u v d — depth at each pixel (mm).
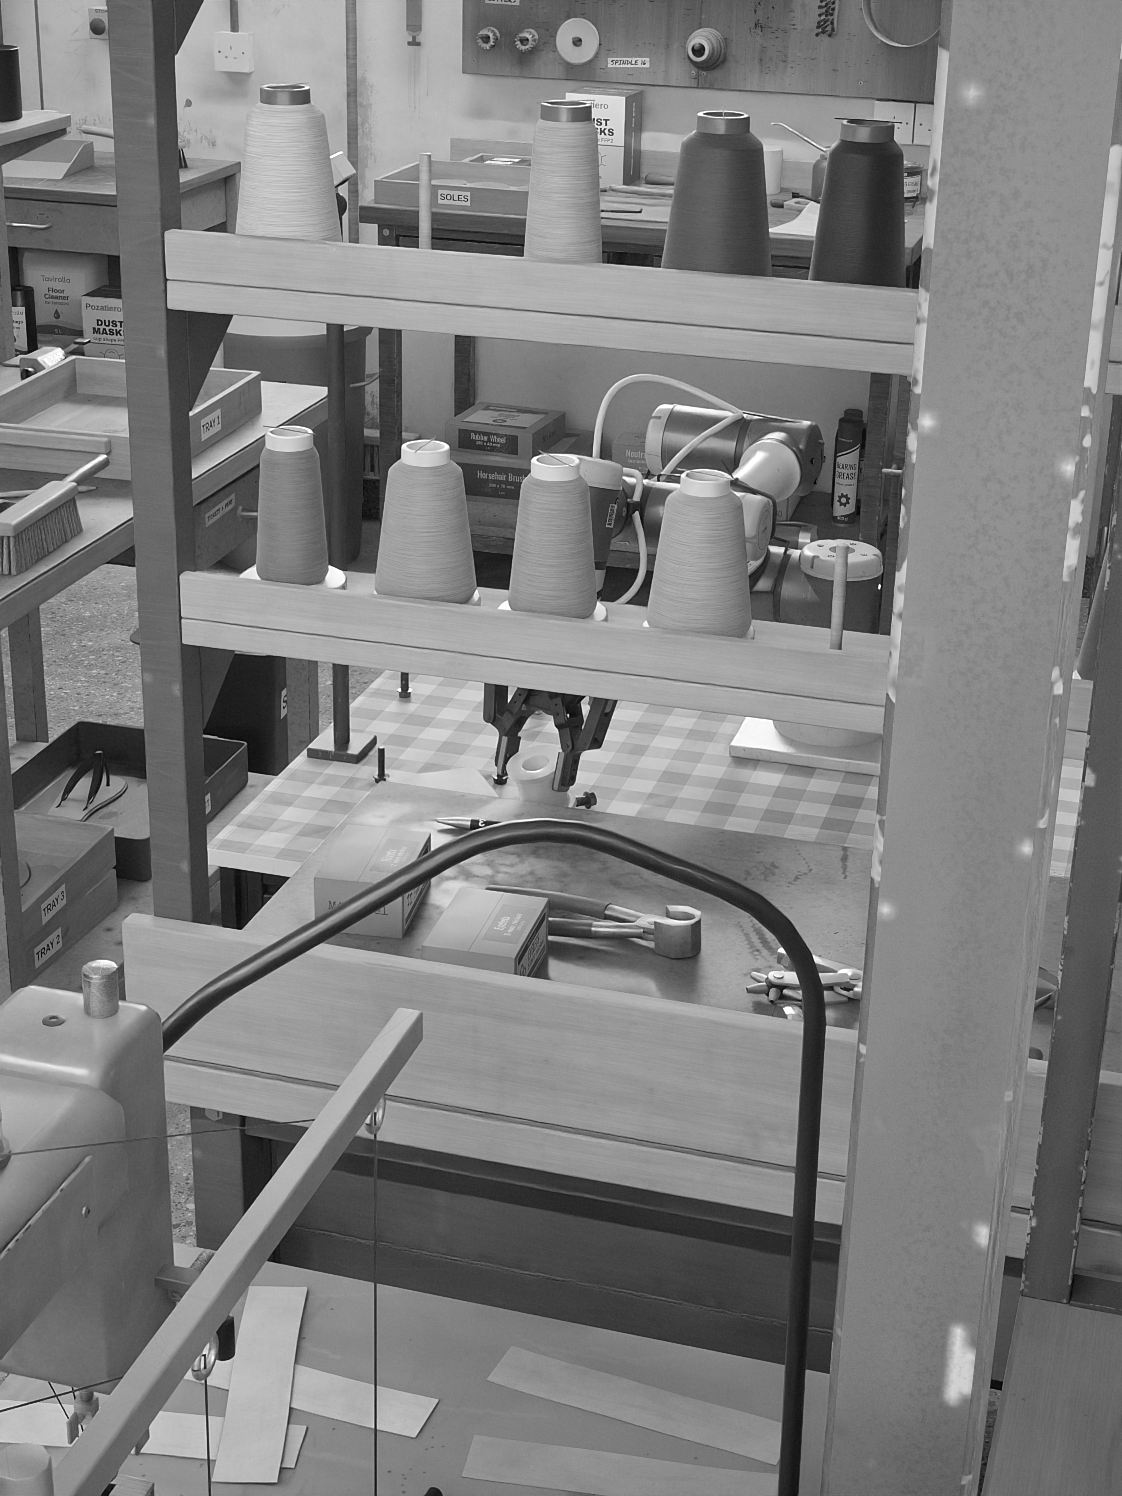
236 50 5413
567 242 1404
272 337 5113
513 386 5564
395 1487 1431
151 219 1416
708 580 1450
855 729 1408
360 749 2532
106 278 5633
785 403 5389
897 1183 440
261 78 5457
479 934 1707
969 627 395
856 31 4990
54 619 5059
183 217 5337
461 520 1506
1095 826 1297
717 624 1459
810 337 1327
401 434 5084
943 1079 429
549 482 1467
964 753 404
